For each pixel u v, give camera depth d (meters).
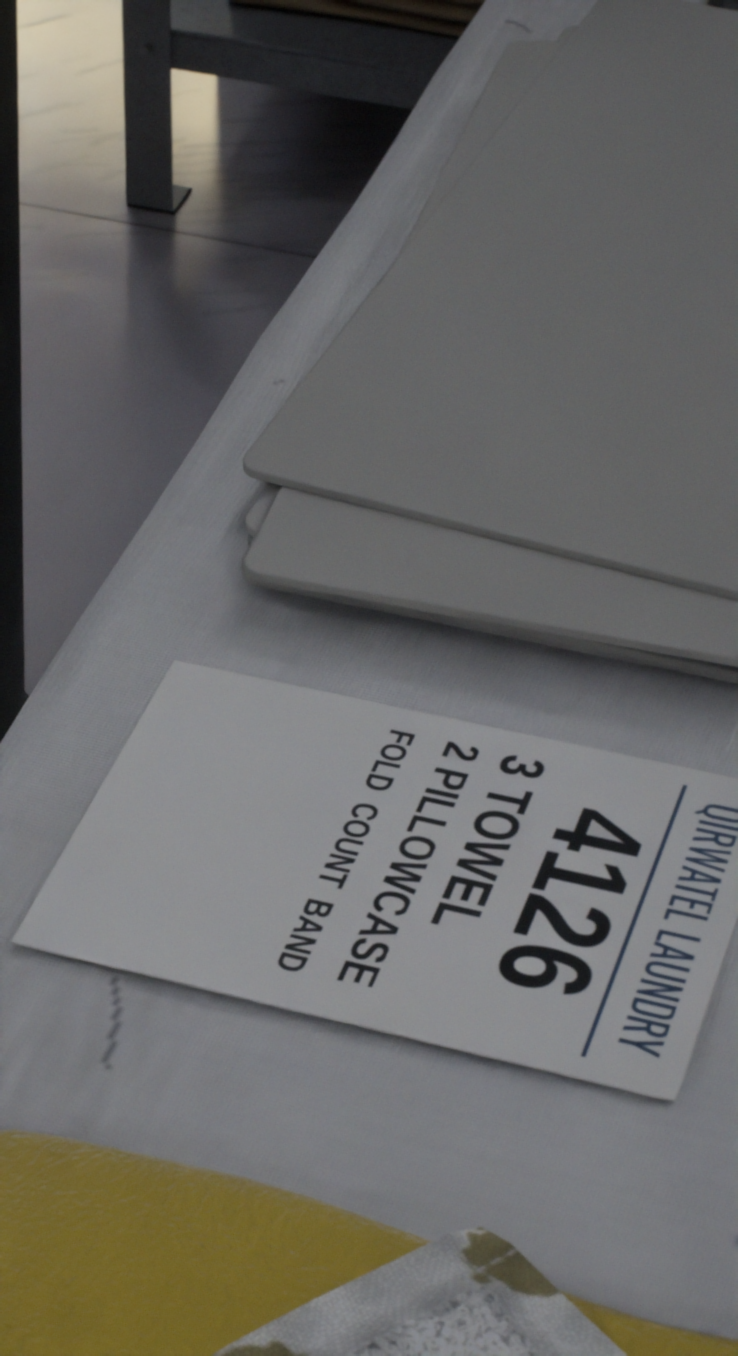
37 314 2.265
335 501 0.595
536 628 0.567
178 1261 0.456
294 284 2.287
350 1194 0.485
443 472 0.597
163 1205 0.463
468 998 0.513
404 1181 0.487
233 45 2.265
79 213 2.366
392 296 0.642
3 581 1.432
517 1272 0.453
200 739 0.562
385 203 0.698
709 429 0.606
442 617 0.581
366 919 0.527
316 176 2.398
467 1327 0.445
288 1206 0.465
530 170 0.678
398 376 0.621
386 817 0.545
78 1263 0.456
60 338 2.241
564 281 0.645
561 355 0.625
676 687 0.573
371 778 0.553
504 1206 0.483
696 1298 0.468
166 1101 0.501
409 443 0.604
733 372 0.620
